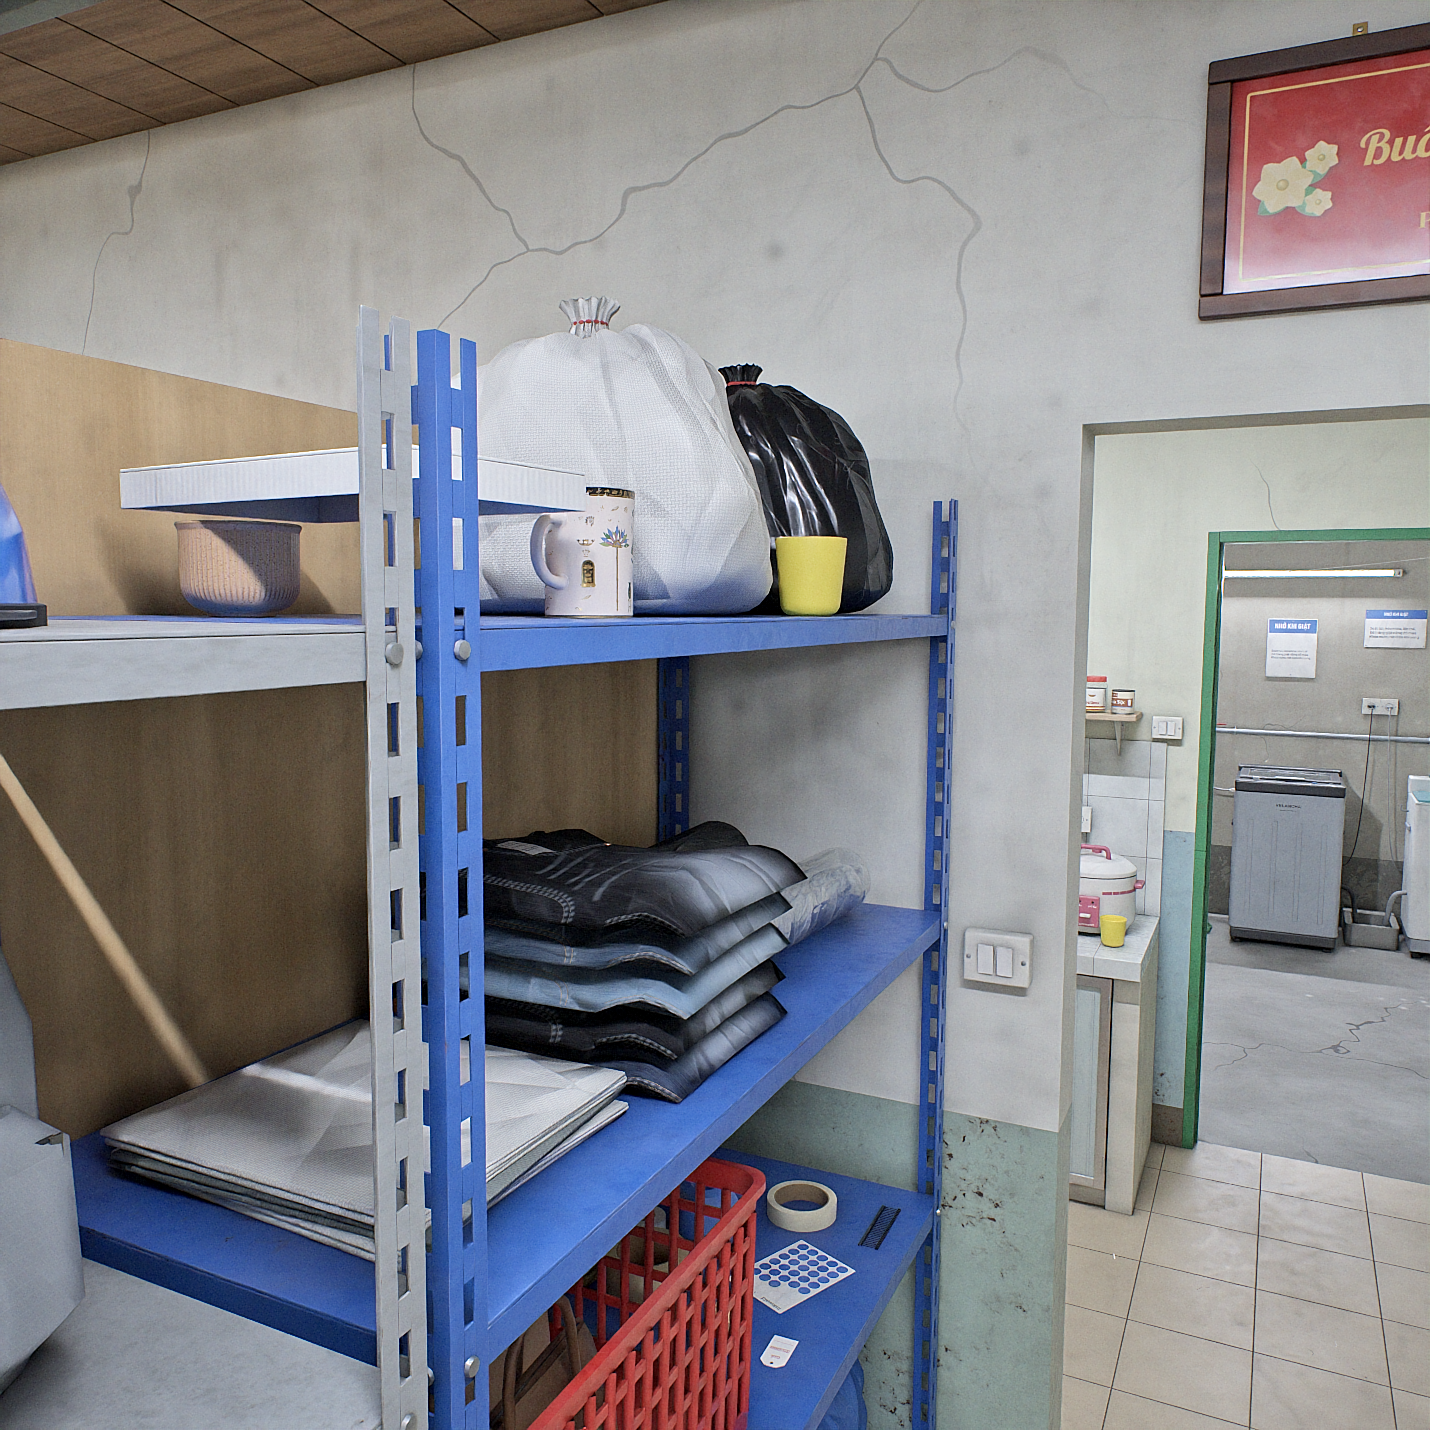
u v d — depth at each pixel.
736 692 1.840
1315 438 3.662
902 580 1.709
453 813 0.661
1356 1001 5.508
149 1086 1.026
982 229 1.620
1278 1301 3.122
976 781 1.684
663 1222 1.614
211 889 1.077
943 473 1.670
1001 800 1.670
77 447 0.939
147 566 1.001
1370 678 6.626
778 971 1.251
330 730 1.203
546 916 1.068
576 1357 1.032
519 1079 0.998
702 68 1.783
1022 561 1.631
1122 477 3.919
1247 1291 3.166
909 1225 1.645
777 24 1.725
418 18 1.857
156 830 1.021
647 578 1.060
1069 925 1.679
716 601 1.118
